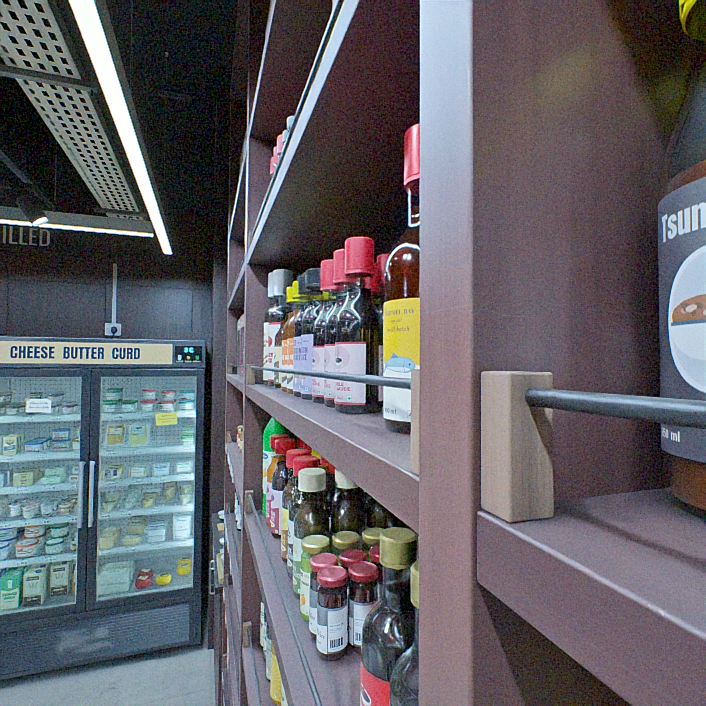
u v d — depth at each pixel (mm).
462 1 162
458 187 163
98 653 2653
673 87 192
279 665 527
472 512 153
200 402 2857
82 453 2632
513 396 141
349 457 286
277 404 573
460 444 159
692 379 144
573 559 114
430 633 178
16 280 3128
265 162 1058
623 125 181
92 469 2596
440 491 172
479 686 152
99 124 1601
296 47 750
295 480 763
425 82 189
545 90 168
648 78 187
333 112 410
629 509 154
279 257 975
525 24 166
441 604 170
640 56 186
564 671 164
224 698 1690
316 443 371
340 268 507
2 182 2100
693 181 144
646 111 186
